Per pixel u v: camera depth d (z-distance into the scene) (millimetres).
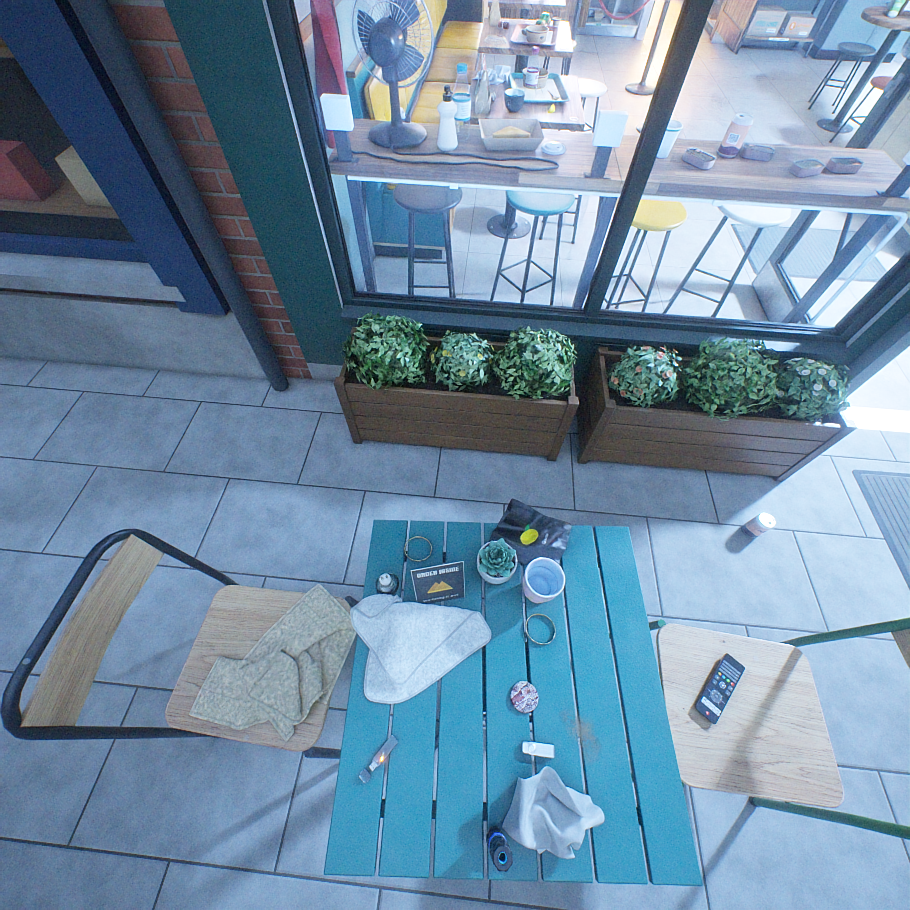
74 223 2244
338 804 708
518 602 890
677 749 975
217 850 1203
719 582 1639
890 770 1328
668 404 1662
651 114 1152
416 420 1776
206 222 1412
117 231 2259
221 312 1789
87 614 822
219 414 2038
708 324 1700
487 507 1795
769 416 1636
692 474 1899
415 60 1407
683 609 1582
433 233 2581
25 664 709
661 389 1547
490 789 722
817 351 1690
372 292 1774
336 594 1591
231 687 1015
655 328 1726
